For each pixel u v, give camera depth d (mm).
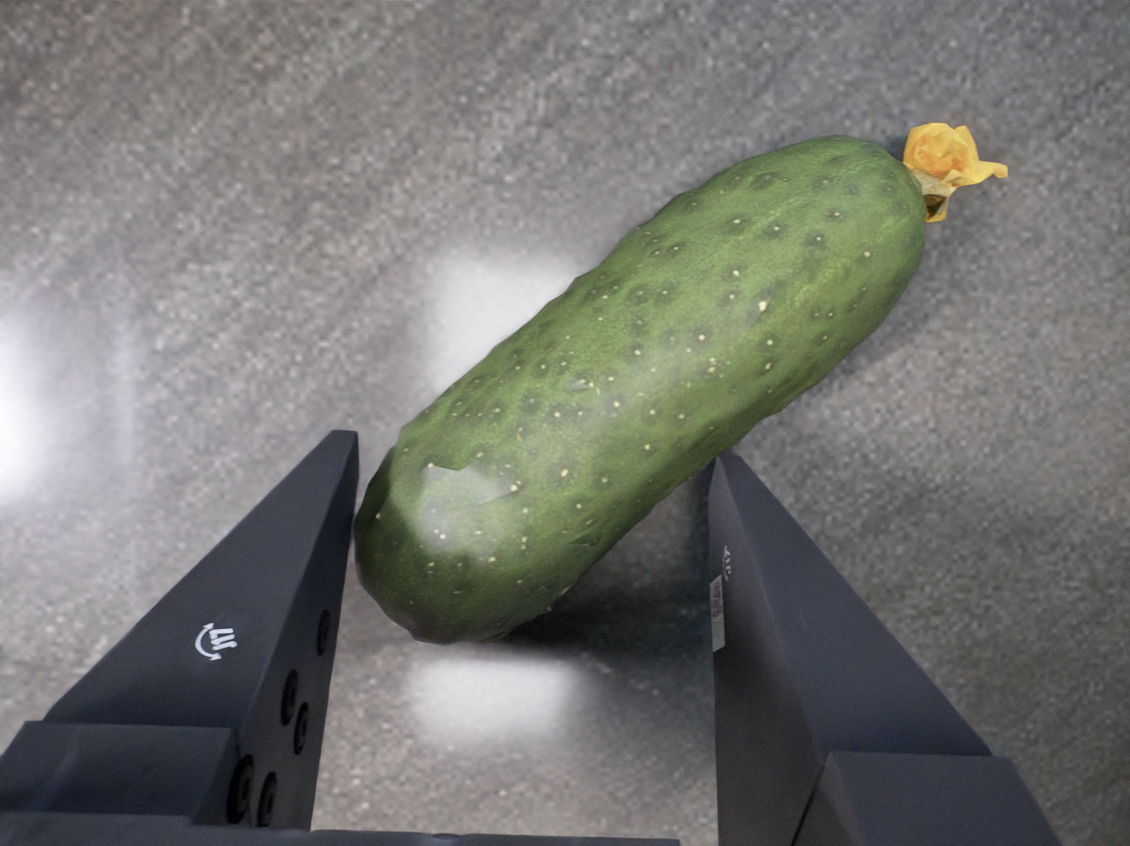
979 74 186
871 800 97
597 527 152
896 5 183
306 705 133
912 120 186
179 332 182
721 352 143
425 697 197
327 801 198
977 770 102
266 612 118
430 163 181
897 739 109
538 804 202
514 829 202
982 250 191
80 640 190
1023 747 208
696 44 181
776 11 182
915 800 98
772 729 124
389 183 181
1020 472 199
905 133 187
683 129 184
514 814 202
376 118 179
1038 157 189
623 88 182
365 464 189
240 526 134
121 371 183
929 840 93
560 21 179
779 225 144
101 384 183
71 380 182
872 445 196
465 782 200
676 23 181
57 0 172
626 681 199
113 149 177
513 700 198
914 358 193
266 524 135
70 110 175
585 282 159
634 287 147
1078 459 199
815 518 197
